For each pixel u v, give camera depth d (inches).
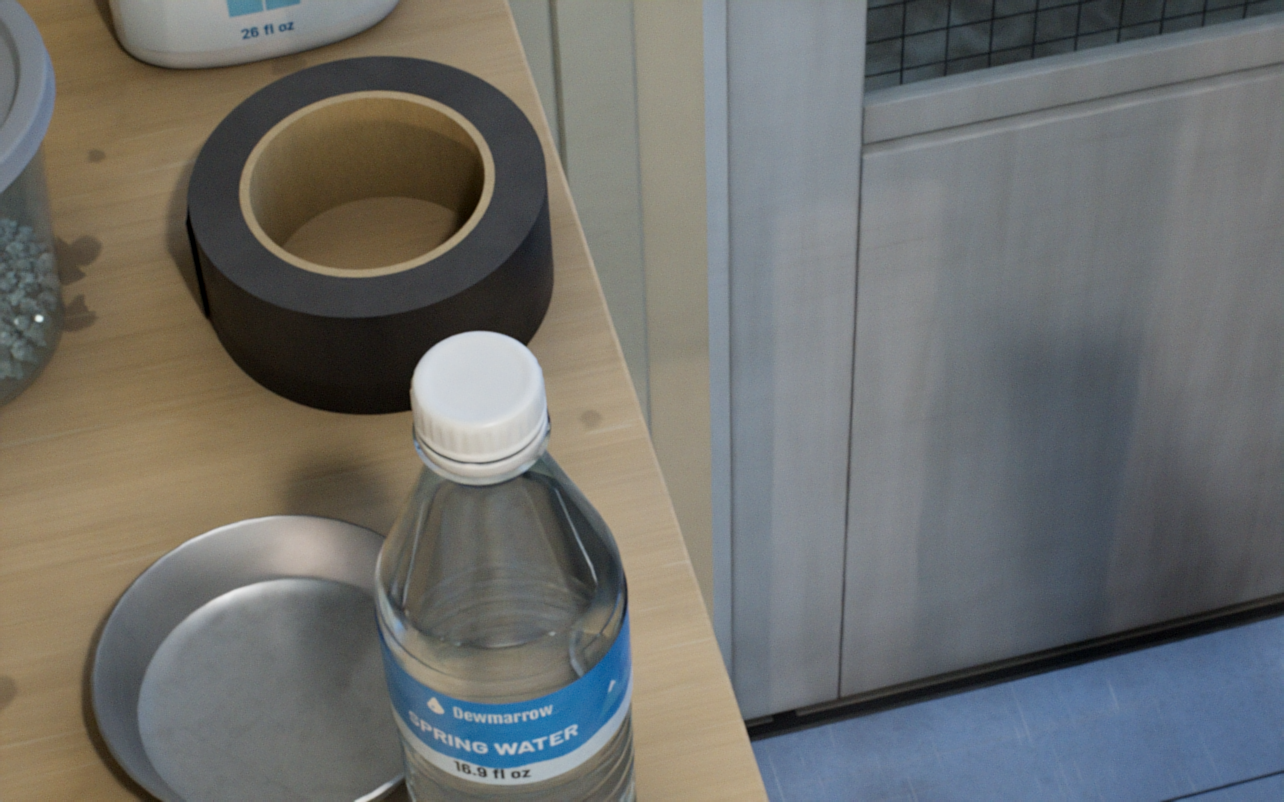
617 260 53.56
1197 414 70.60
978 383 67.49
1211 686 76.69
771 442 67.18
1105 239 64.66
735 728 34.49
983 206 62.80
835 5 57.10
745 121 58.96
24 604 35.87
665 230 53.42
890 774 75.34
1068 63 60.61
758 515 69.20
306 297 36.33
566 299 38.70
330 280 36.50
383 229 39.56
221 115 41.00
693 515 60.19
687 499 59.73
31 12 42.46
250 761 34.24
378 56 38.94
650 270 54.15
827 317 64.28
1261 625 77.84
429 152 39.05
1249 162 63.87
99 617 35.72
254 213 37.95
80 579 36.09
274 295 36.37
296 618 35.50
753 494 68.52
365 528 35.24
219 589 35.56
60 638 35.54
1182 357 68.69
